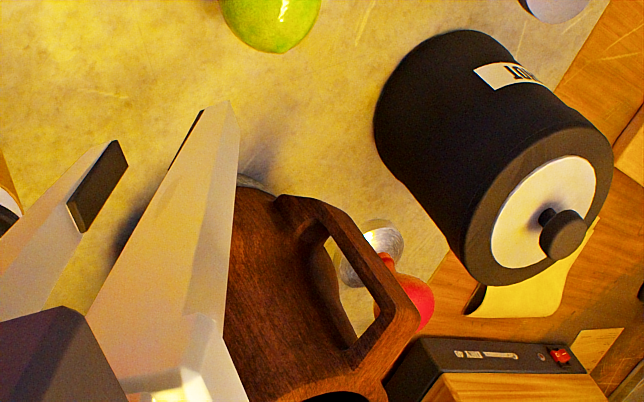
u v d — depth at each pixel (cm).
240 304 37.0
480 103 38.7
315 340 35.6
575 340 79.2
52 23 34.3
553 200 38.9
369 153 48.2
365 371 34.6
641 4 46.6
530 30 45.2
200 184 11.7
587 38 47.5
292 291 37.7
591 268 69.7
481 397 62.0
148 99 39.5
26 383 5.1
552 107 37.0
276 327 35.9
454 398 60.7
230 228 12.2
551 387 69.1
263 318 36.3
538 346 74.3
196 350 7.3
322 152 46.7
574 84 50.3
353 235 36.9
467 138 38.6
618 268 72.0
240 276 37.9
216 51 38.8
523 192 37.5
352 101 44.6
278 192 47.8
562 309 73.3
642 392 100.3
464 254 40.0
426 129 41.2
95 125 39.4
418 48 43.3
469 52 41.4
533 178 37.0
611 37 48.1
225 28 38.0
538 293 66.1
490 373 65.8
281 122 43.8
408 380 65.9
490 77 39.5
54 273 13.4
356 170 48.9
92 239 45.0
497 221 38.5
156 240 10.4
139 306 8.9
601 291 74.0
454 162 39.2
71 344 5.6
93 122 39.2
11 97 36.3
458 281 62.5
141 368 7.3
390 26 41.5
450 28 43.0
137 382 7.2
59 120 38.3
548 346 74.7
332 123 45.3
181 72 39.0
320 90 43.1
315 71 42.0
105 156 15.9
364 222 52.7
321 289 39.3
